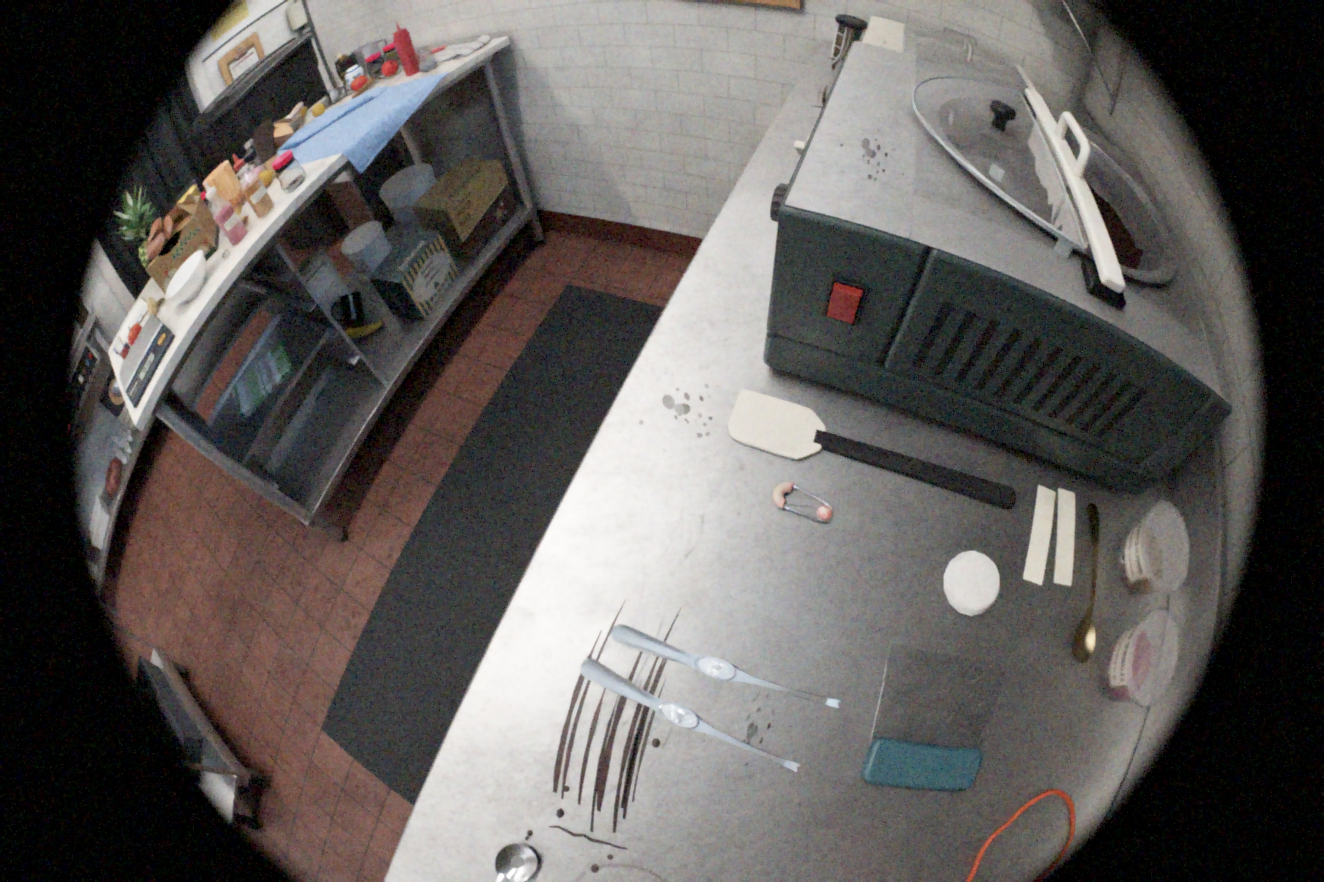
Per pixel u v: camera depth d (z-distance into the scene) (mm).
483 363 1679
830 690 340
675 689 352
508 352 1693
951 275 298
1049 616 338
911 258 303
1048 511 387
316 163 909
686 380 493
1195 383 225
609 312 1737
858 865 255
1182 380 233
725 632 372
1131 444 317
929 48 675
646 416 476
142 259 698
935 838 254
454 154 1792
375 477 1484
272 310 1276
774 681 349
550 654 371
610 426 473
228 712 1026
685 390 487
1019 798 253
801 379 484
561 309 1765
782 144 706
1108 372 281
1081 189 299
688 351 510
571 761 325
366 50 1218
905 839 260
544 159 1677
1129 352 255
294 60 1379
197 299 710
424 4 1141
